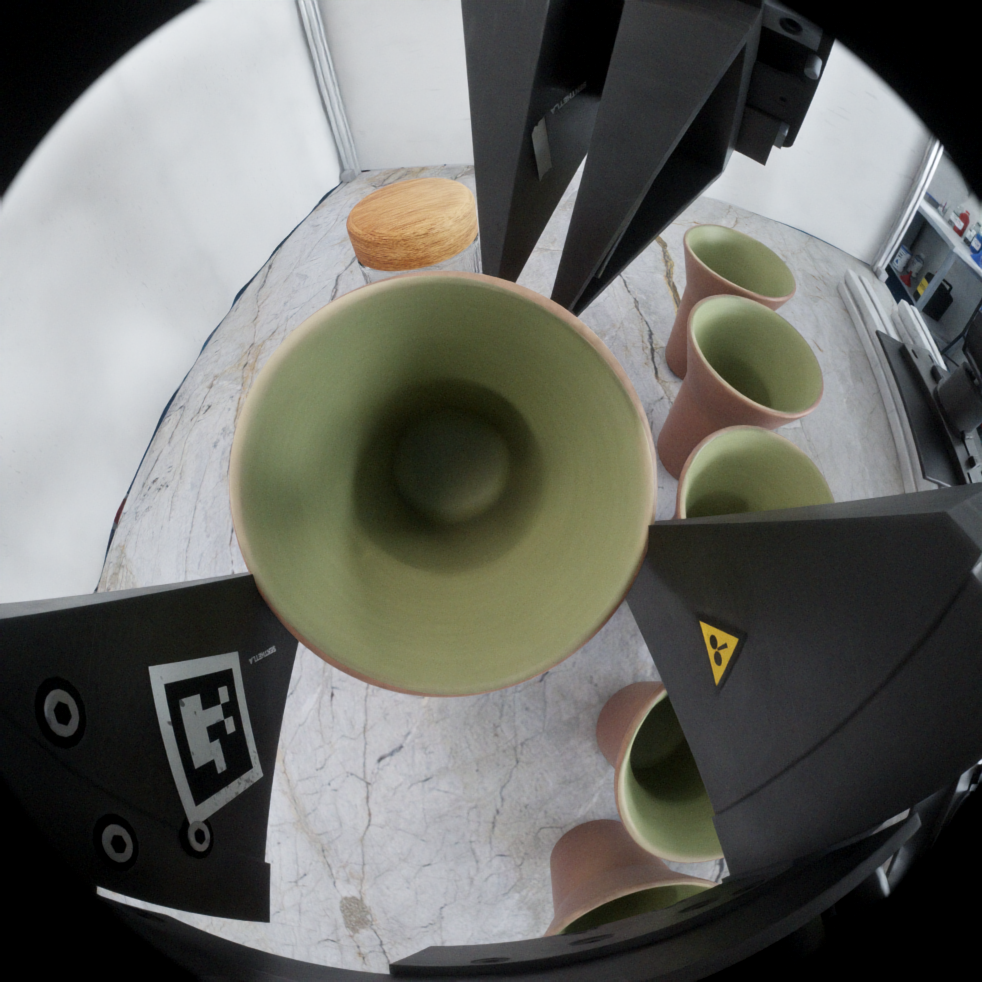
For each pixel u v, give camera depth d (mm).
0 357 136
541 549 111
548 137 80
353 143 495
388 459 173
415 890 182
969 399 192
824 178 342
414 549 138
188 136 235
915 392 259
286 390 80
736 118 60
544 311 76
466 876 187
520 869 188
